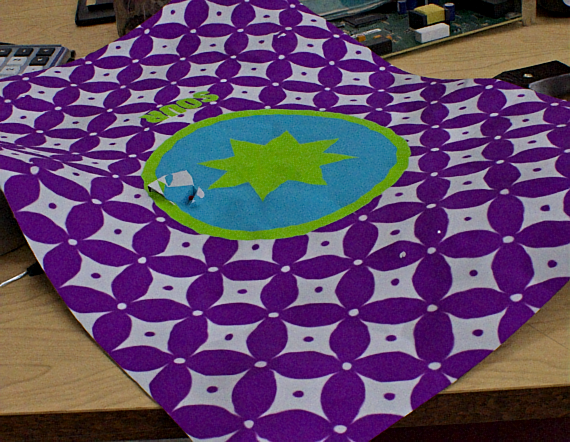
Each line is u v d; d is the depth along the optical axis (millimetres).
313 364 347
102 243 416
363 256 397
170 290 396
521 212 388
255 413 328
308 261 404
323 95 551
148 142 504
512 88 504
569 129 443
